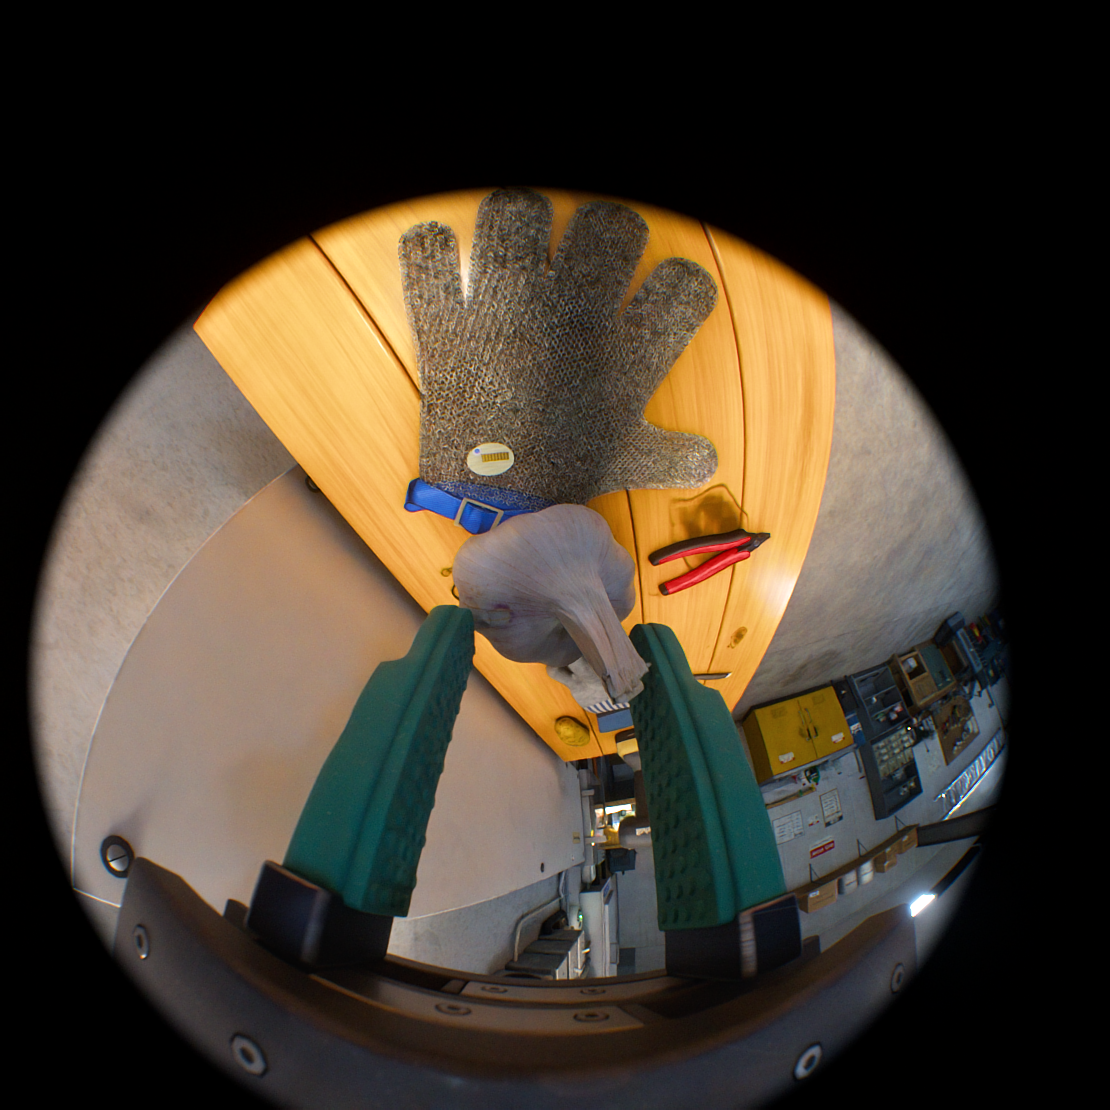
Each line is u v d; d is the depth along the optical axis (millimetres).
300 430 105
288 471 131
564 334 75
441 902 205
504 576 75
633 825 456
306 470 132
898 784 1398
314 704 151
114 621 53
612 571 75
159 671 60
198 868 55
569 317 68
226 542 94
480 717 369
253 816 94
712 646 318
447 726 62
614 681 58
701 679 373
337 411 103
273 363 56
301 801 125
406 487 161
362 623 205
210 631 89
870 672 1970
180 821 56
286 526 136
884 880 980
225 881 65
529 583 73
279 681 129
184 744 68
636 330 67
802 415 78
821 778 2162
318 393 88
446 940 286
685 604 260
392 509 174
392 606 244
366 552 217
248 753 102
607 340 76
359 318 54
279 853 100
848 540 820
